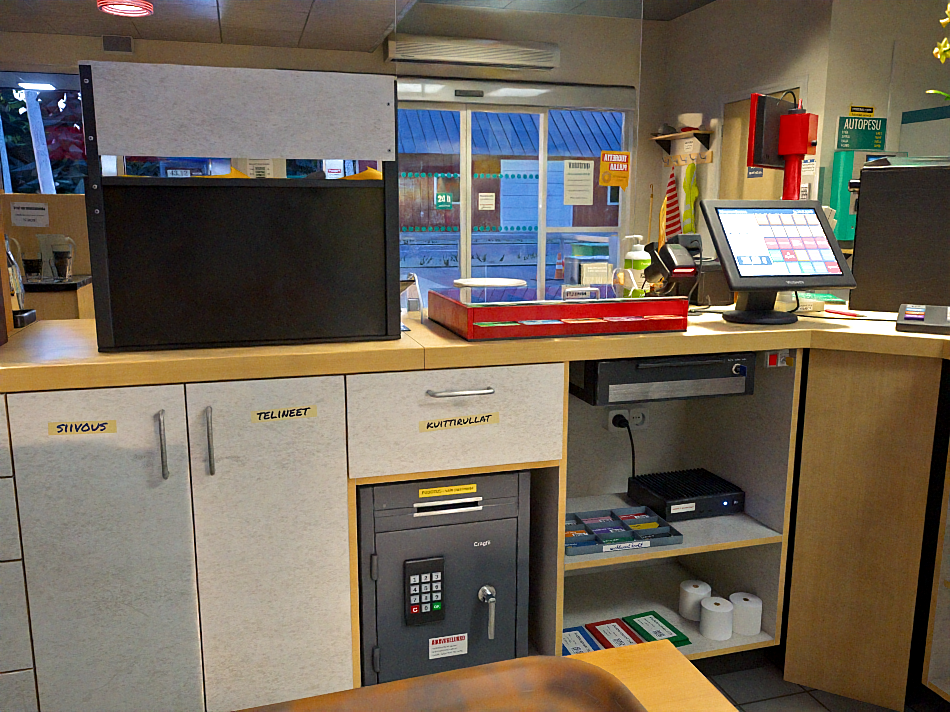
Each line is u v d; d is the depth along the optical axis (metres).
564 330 1.707
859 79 5.553
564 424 1.729
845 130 5.567
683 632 2.032
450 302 1.772
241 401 1.507
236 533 1.548
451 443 1.642
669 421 2.347
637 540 1.863
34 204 3.467
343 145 1.564
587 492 2.311
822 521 1.918
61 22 5.670
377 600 1.734
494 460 1.676
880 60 5.574
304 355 1.523
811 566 1.947
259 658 1.606
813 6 5.567
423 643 1.783
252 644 1.597
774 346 1.821
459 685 0.500
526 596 1.835
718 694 0.518
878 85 5.605
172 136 1.475
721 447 2.186
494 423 1.661
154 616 1.531
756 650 2.067
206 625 1.563
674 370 1.784
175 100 1.466
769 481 1.990
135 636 1.528
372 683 1.763
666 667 0.548
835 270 1.866
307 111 1.534
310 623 1.624
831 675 1.965
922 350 1.738
